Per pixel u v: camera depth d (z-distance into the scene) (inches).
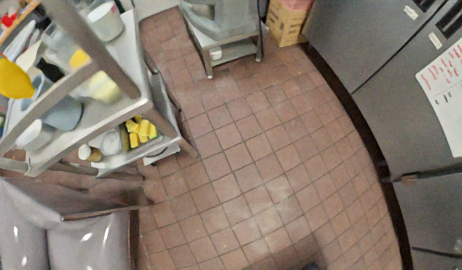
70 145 11.60
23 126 6.81
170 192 39.96
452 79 11.79
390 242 33.15
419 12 12.66
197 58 52.86
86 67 7.44
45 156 10.93
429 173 21.36
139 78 13.25
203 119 46.03
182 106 47.27
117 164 23.70
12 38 19.20
